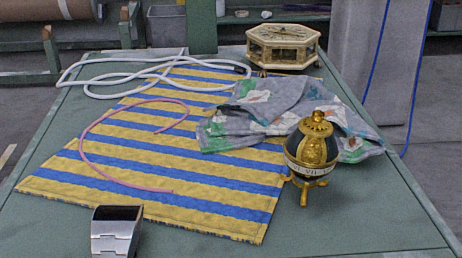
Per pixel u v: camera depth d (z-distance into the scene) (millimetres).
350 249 441
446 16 3206
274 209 494
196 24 882
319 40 3741
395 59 2271
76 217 487
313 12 3404
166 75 814
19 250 445
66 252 442
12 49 3484
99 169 551
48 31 2796
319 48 939
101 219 403
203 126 632
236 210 487
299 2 3646
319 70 836
